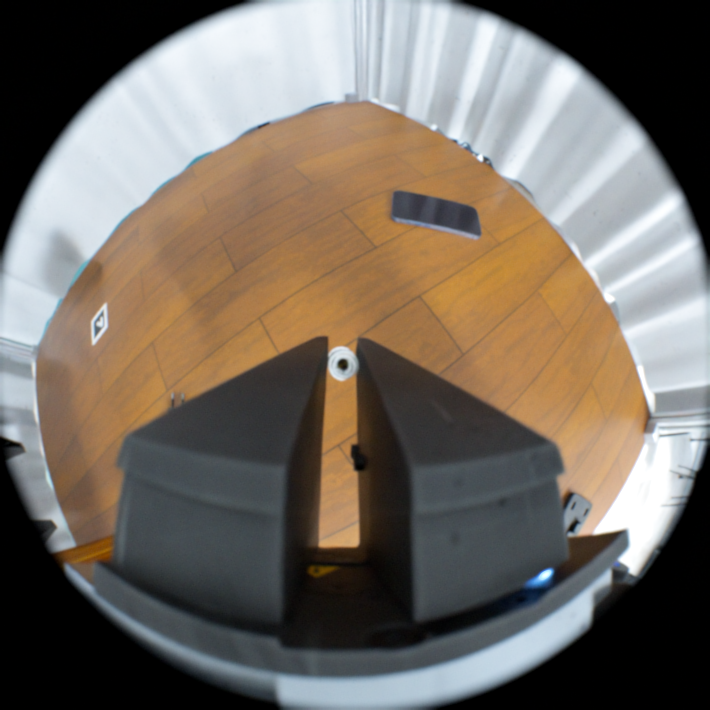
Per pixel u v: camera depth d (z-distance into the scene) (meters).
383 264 0.264
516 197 0.296
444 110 0.297
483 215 0.283
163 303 0.265
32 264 0.161
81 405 0.233
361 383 0.081
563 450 0.207
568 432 0.211
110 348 0.254
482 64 0.148
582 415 0.214
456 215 0.272
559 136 0.168
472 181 0.302
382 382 0.050
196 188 0.322
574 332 0.240
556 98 0.113
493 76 0.162
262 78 0.253
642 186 0.094
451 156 0.320
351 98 0.374
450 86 0.234
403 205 0.275
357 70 0.295
